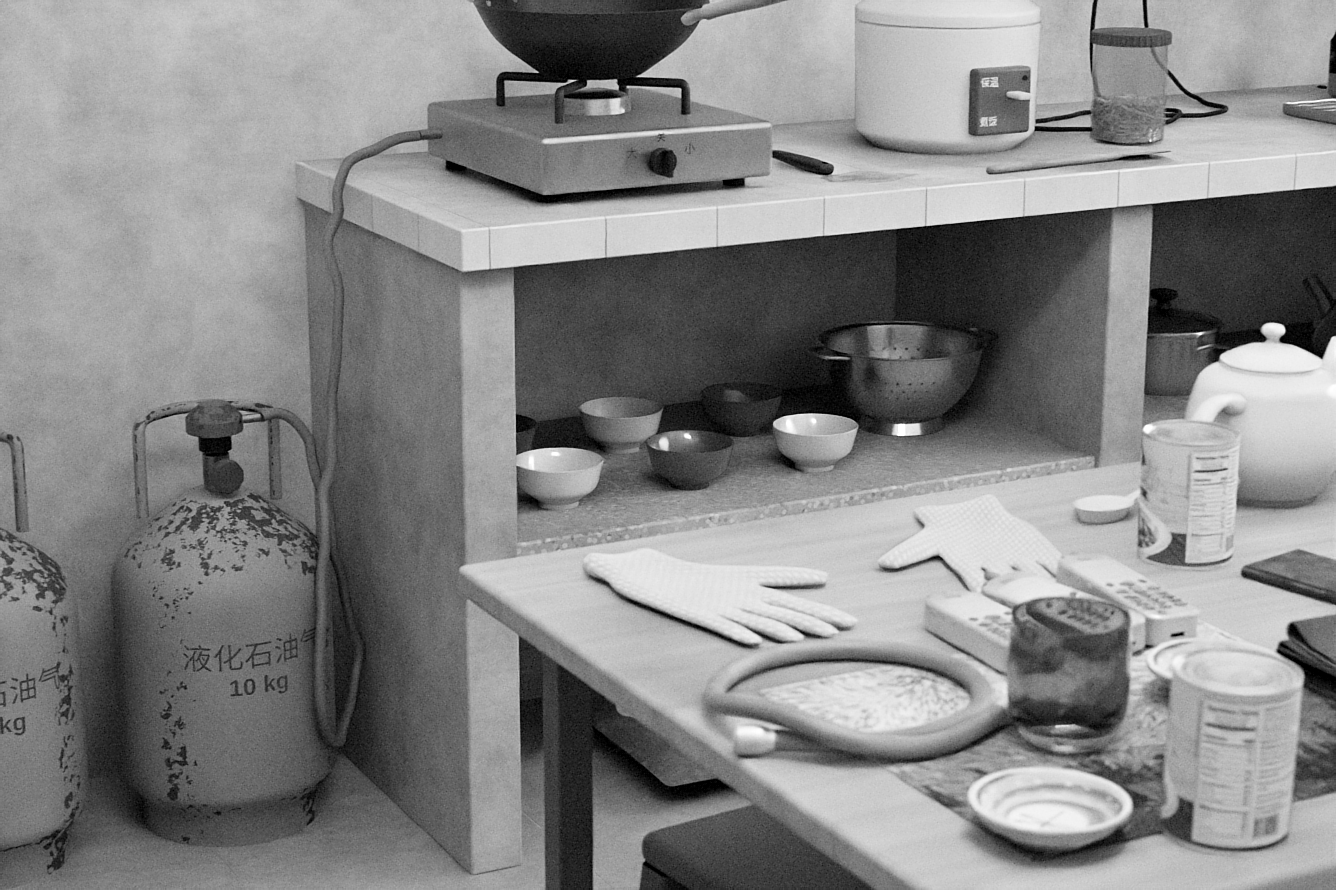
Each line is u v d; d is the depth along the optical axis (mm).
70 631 3193
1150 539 2051
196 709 3248
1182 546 2036
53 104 3300
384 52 3489
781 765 1655
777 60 3770
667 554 2078
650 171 3178
